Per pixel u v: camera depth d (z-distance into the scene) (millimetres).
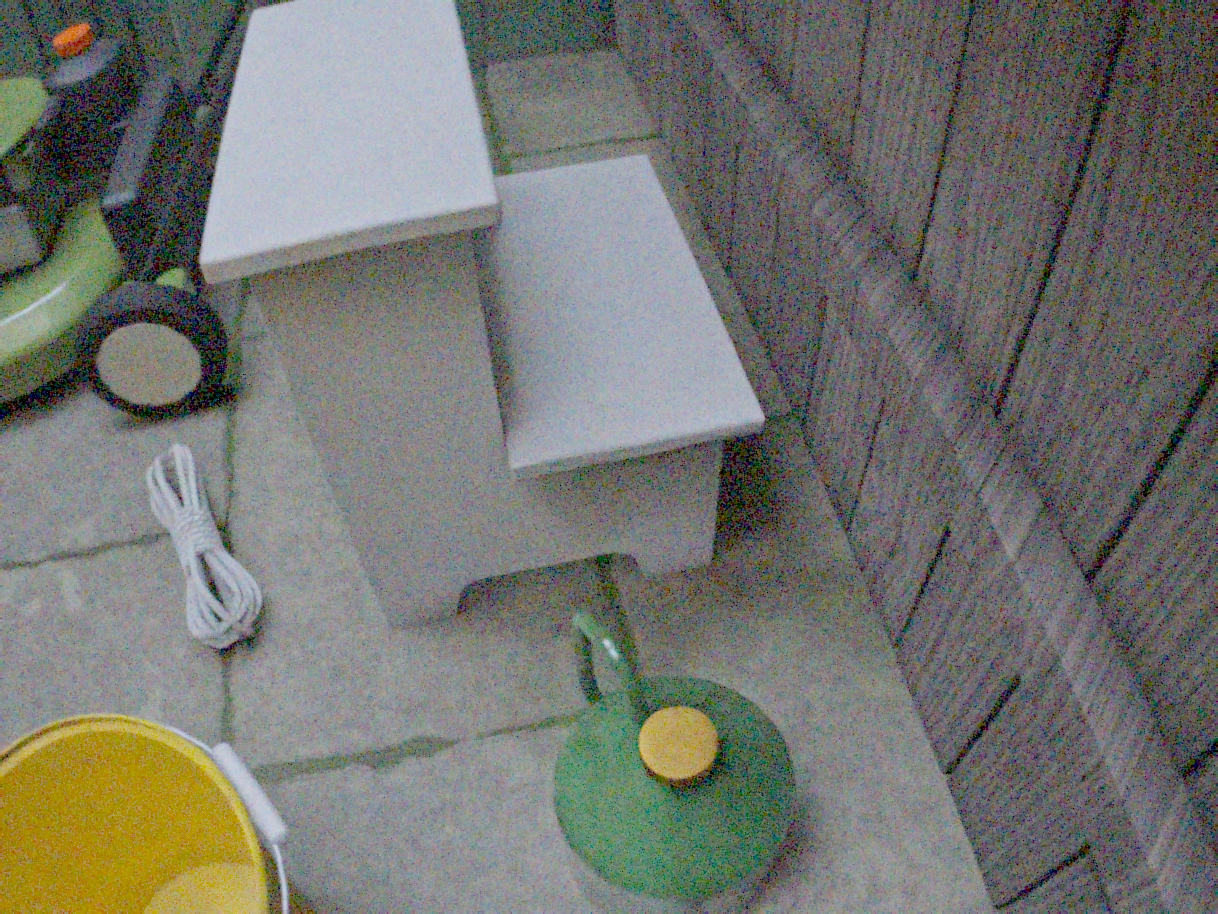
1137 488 481
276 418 1126
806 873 777
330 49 708
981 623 706
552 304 868
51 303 1070
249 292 1278
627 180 990
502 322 855
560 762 676
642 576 978
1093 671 504
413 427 729
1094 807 485
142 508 1042
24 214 1030
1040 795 638
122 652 921
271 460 1084
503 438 763
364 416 707
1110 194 451
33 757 591
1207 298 392
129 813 683
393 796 830
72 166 1131
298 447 1096
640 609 953
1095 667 506
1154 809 447
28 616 946
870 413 864
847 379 905
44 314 1065
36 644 923
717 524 1016
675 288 878
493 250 920
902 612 867
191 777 635
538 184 989
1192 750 450
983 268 607
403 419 719
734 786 629
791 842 796
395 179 578
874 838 794
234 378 1172
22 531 1022
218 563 926
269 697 893
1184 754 458
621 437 767
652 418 779
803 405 1052
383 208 559
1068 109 467
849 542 983
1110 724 482
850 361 888
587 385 803
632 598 962
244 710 883
